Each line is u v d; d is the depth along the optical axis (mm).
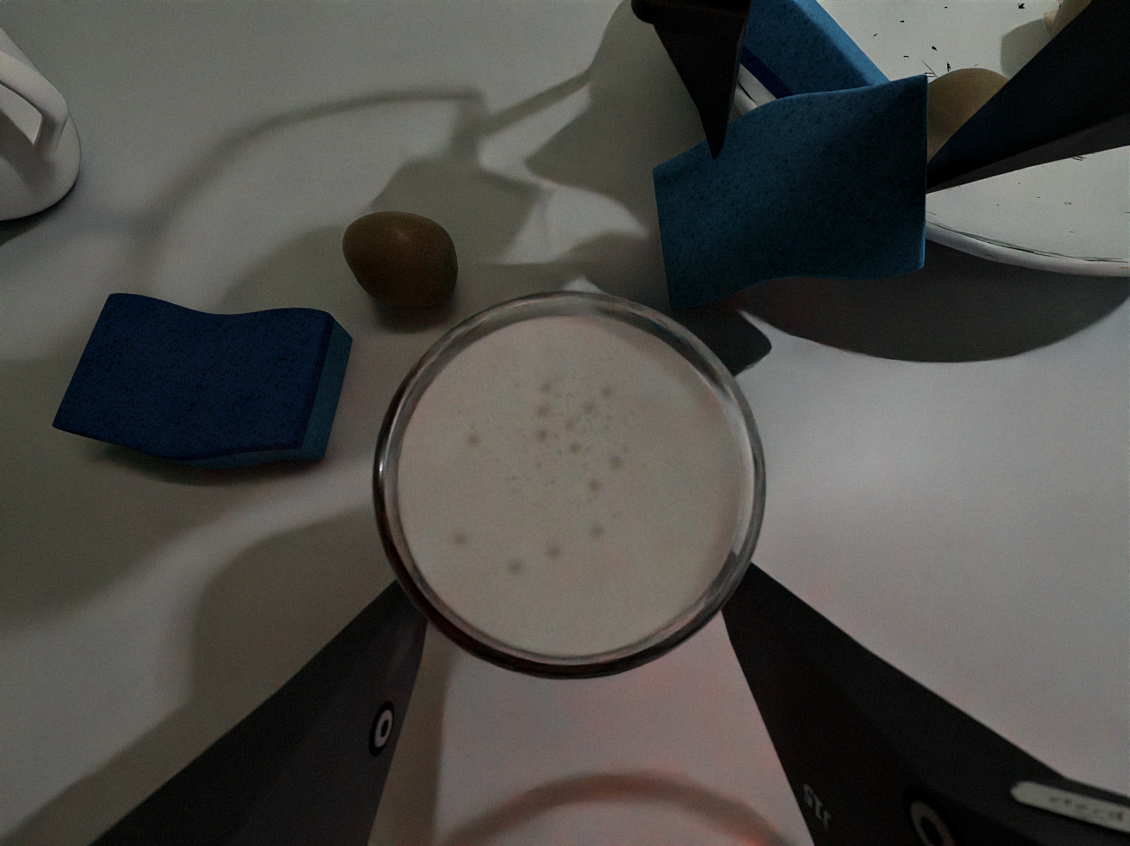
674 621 87
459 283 247
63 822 174
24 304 238
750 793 181
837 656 74
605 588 89
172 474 213
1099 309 251
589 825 177
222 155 269
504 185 268
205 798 57
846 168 174
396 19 306
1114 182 242
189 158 268
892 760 60
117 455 216
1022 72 148
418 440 97
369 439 220
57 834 173
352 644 81
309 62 293
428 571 89
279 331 207
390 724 86
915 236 170
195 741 182
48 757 180
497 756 183
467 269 250
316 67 292
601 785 181
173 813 56
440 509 93
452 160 272
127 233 252
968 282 255
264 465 216
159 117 277
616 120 285
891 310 248
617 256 255
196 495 211
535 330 105
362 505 211
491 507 93
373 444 220
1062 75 135
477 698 189
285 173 267
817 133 175
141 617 195
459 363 102
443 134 278
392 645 88
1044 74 140
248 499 211
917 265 173
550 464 97
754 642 91
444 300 244
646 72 297
